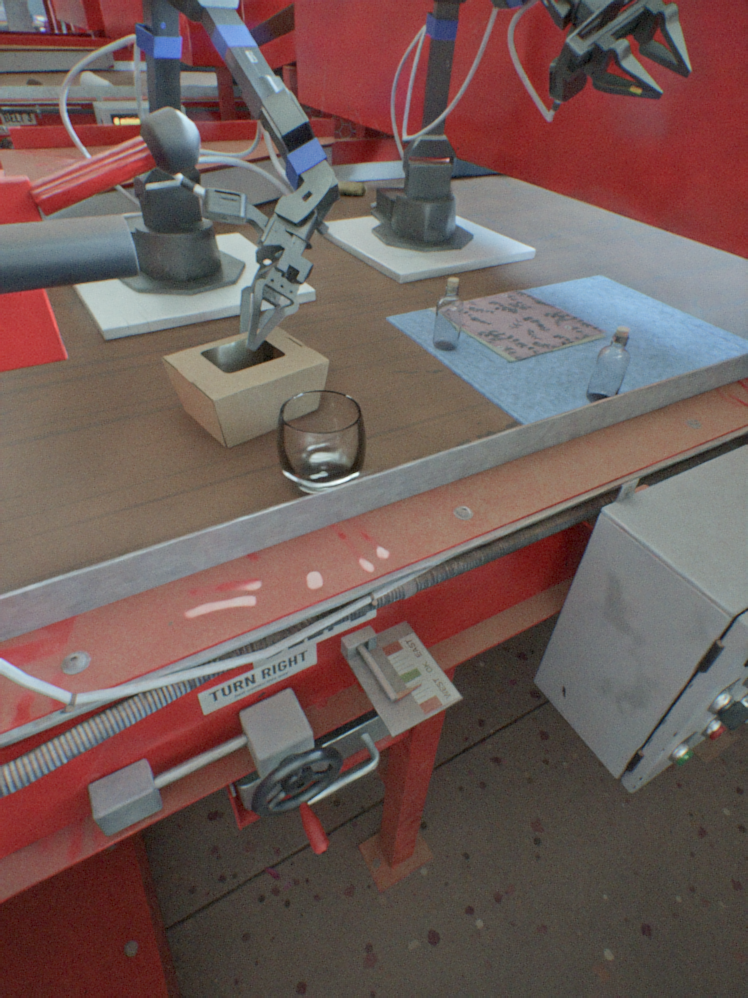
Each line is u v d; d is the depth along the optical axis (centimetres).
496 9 85.0
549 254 124.1
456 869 110.9
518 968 99.8
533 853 113.6
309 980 97.2
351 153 160.4
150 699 43.5
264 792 49.9
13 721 39.2
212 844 112.0
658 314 100.4
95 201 105.9
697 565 54.6
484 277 111.3
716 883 111.3
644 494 62.5
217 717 54.7
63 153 125.1
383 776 95.9
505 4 73.6
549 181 103.9
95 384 74.1
